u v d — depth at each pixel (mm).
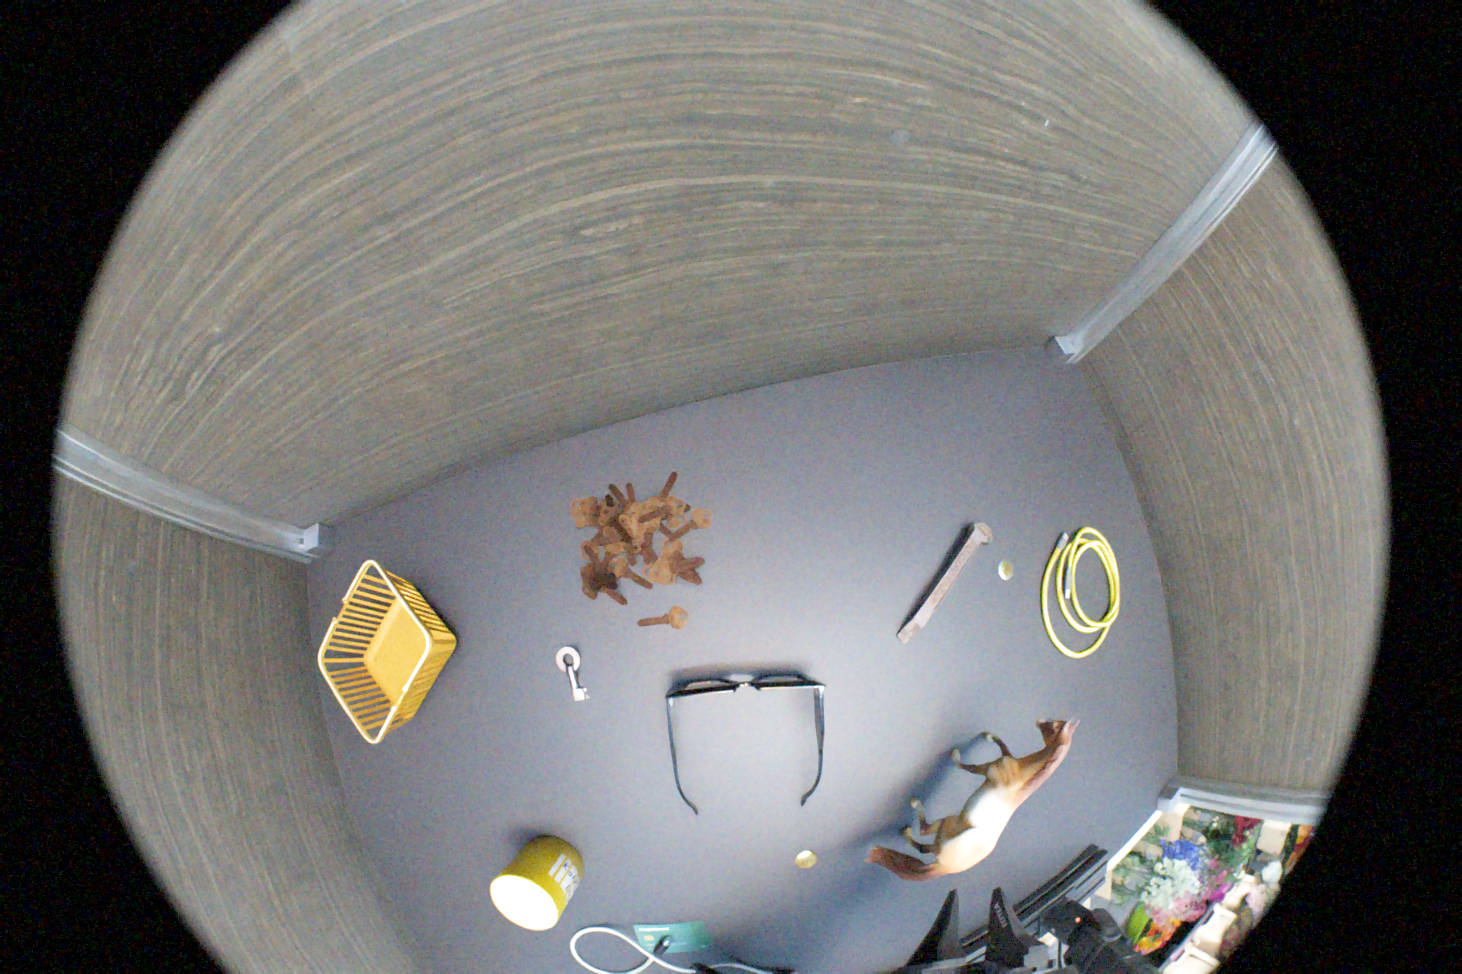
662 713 382
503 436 407
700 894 325
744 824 350
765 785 362
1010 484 450
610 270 252
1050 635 394
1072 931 189
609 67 109
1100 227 238
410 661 381
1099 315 403
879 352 459
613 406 428
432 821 330
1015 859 318
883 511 438
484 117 111
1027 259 304
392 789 336
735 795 359
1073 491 450
